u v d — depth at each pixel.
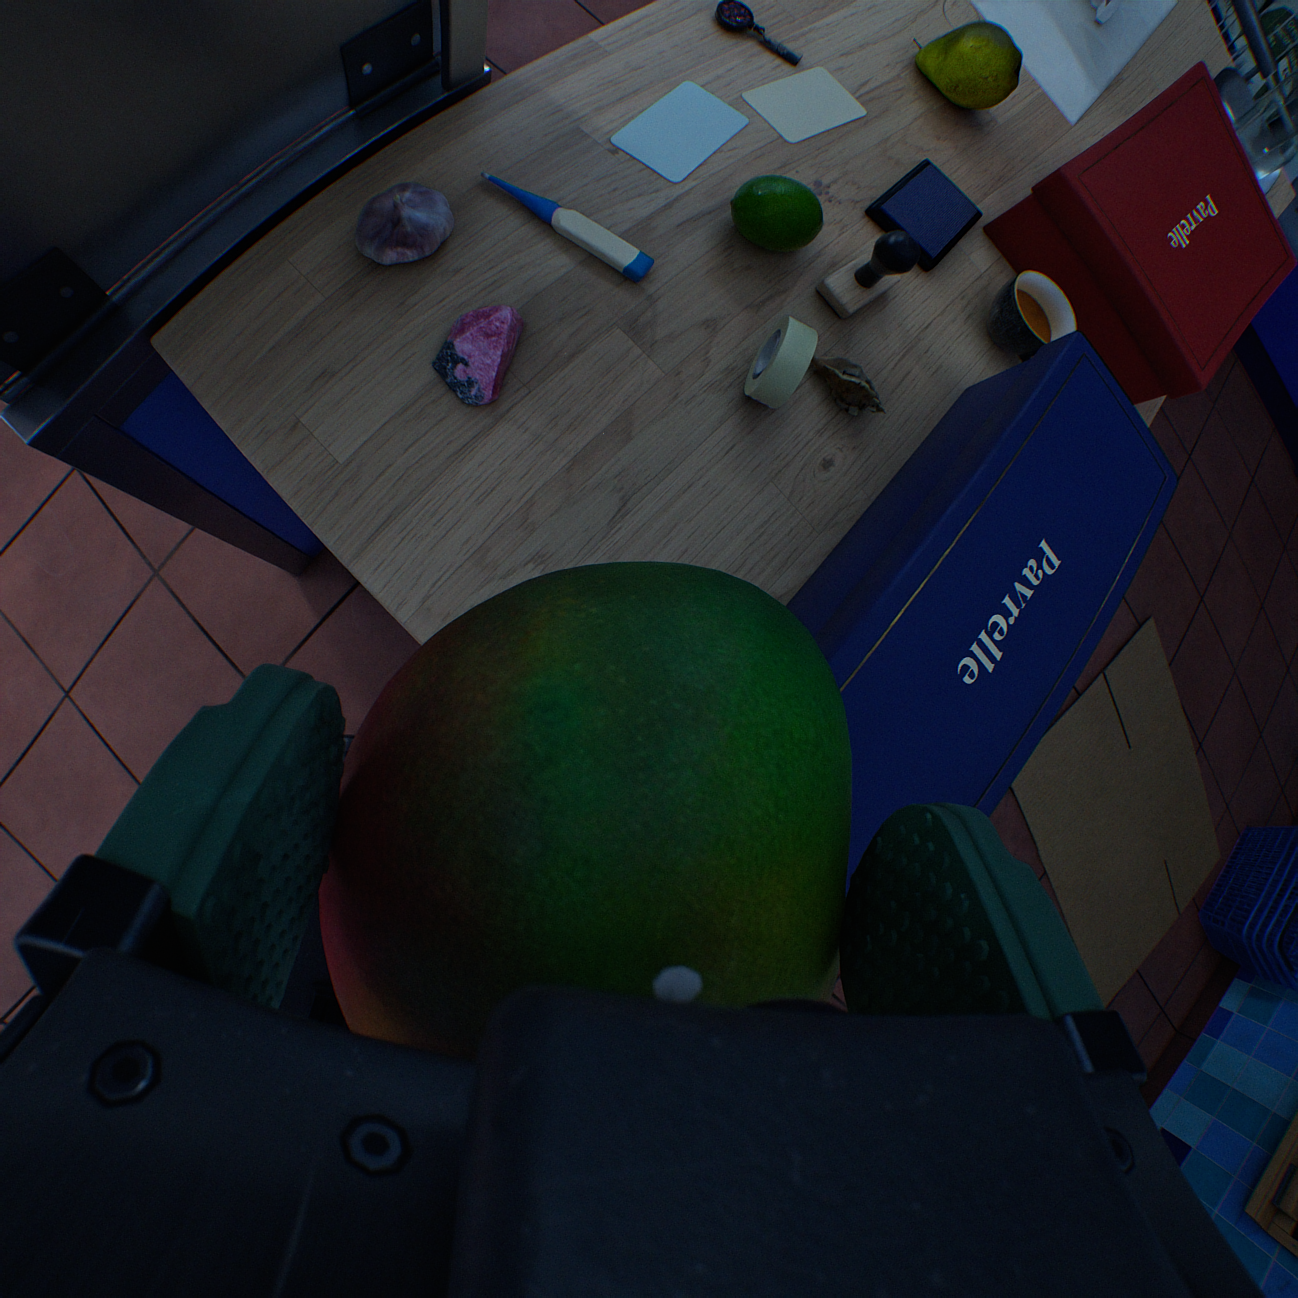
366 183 0.374
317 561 1.179
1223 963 1.860
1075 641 0.364
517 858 0.091
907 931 0.103
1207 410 1.798
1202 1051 1.705
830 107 0.458
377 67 0.344
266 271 0.361
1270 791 1.924
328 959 0.113
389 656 1.217
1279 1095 1.473
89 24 0.228
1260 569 1.878
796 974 0.107
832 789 0.111
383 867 0.097
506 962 0.090
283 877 0.084
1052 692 0.359
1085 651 0.366
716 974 0.097
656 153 0.423
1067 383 0.363
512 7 1.217
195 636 1.120
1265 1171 1.345
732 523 0.442
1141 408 0.545
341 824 0.107
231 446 0.596
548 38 1.242
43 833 1.027
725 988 0.098
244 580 1.144
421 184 0.384
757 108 0.442
